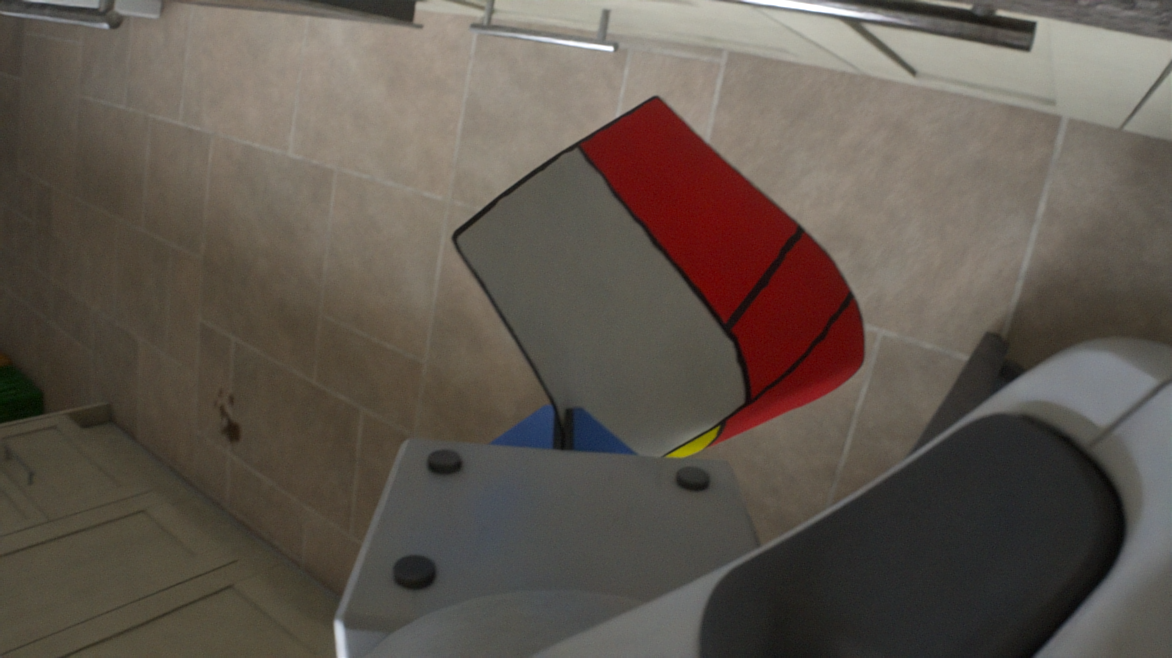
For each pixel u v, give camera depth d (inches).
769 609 2.20
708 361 9.55
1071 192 38.03
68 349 99.19
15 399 102.68
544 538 4.77
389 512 4.84
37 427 84.33
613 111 51.32
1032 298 39.70
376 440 67.09
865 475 45.64
